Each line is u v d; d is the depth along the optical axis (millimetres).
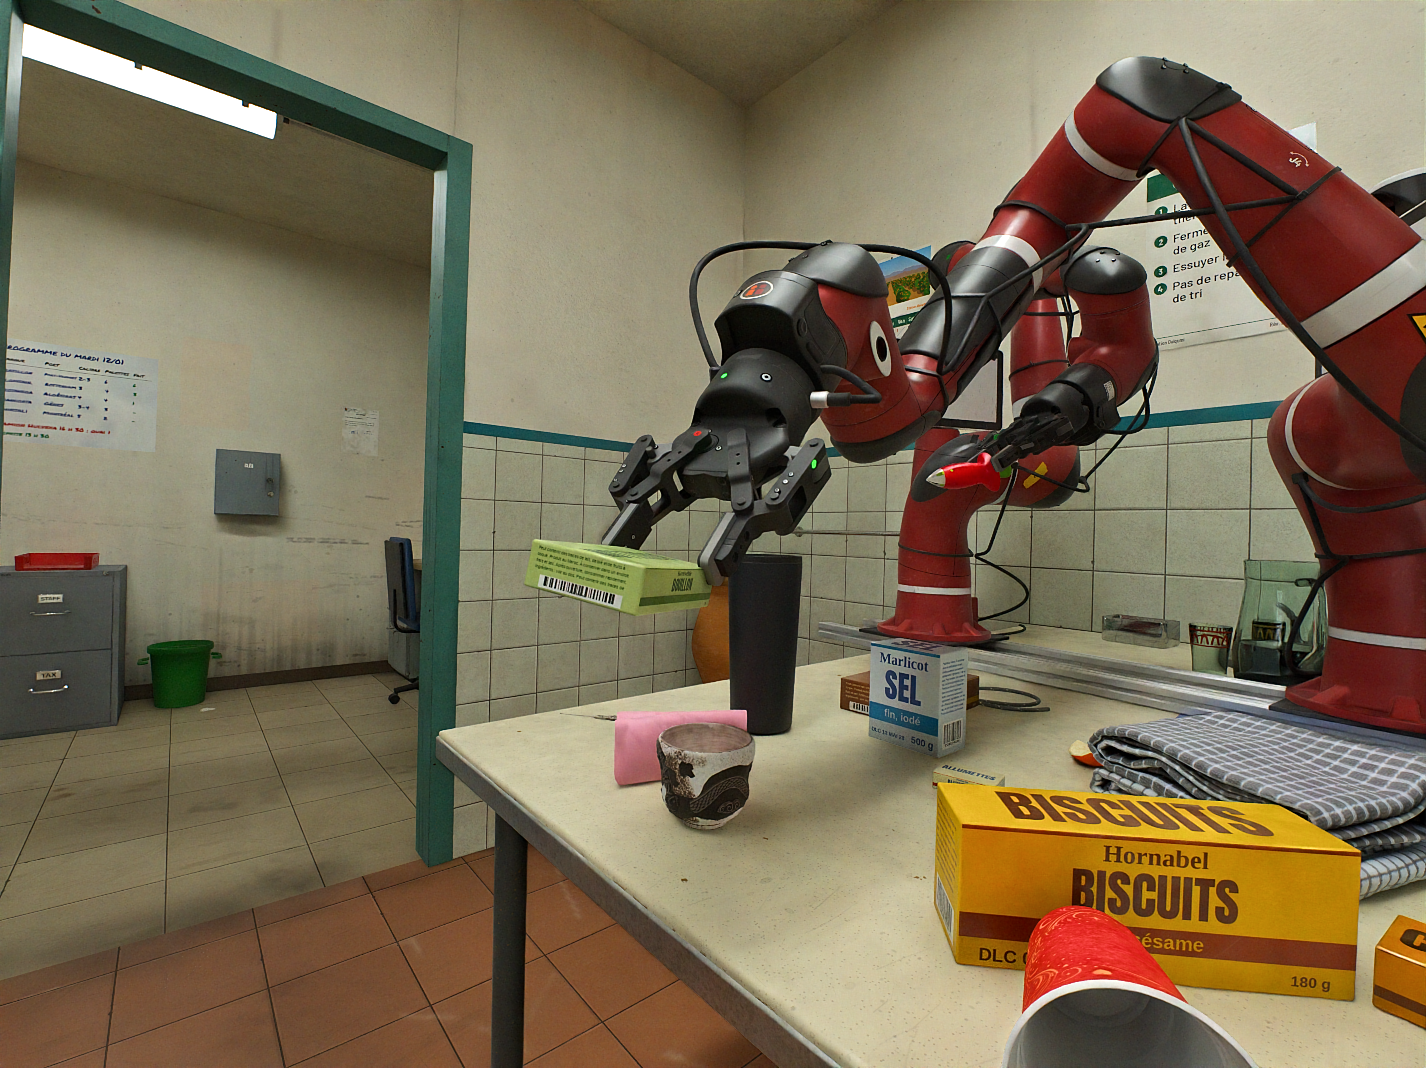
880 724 681
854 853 437
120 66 2248
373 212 3460
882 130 2042
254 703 3284
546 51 1969
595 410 2105
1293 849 302
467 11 1807
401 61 1694
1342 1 1215
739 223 2522
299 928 1473
